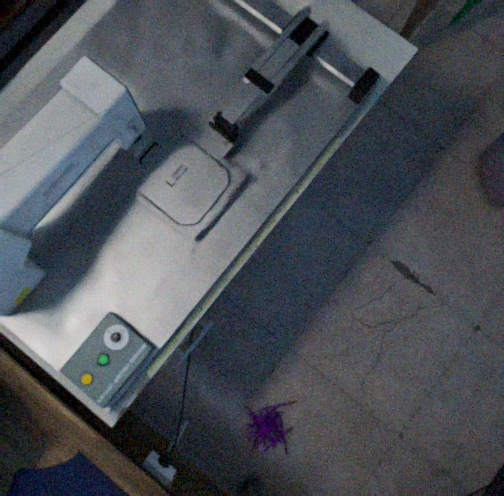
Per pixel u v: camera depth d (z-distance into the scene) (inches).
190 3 49.59
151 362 45.27
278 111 47.78
